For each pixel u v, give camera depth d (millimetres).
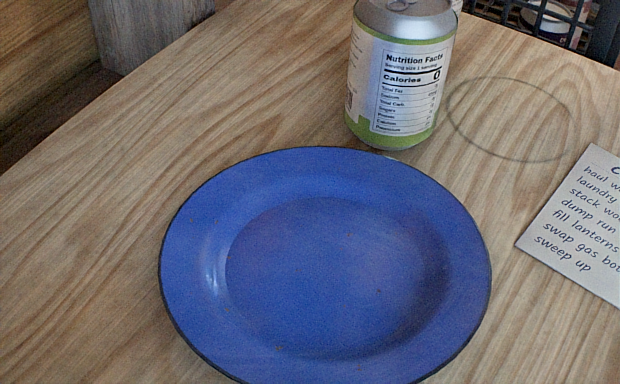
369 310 345
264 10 572
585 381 316
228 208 383
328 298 350
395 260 370
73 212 392
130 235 381
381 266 367
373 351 320
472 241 367
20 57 565
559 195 415
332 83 494
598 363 324
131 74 498
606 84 516
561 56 542
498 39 555
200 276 346
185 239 362
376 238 382
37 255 366
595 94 504
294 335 333
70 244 374
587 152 447
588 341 334
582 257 377
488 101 487
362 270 365
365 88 398
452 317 330
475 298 338
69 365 315
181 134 447
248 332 327
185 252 356
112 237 379
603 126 473
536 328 342
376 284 358
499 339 337
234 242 376
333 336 333
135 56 633
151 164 425
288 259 369
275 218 390
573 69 529
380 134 420
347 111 433
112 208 396
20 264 360
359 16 370
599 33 555
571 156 446
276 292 352
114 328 334
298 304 347
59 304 342
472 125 465
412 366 308
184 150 436
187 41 533
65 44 615
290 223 388
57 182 410
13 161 576
